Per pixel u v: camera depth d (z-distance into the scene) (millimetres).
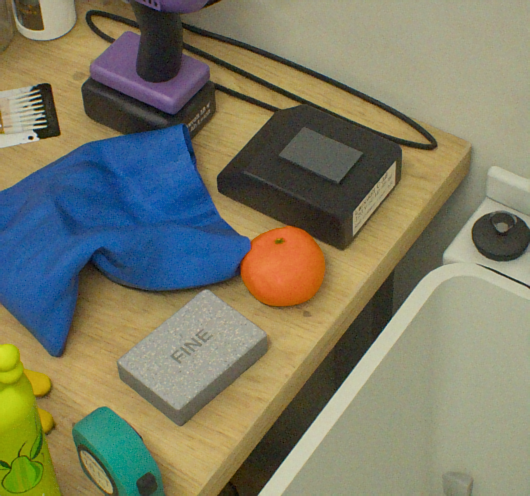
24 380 997
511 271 1309
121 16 1483
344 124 1311
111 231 1199
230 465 1161
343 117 1373
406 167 1338
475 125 1348
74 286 1194
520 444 1421
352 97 1398
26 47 1457
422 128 1362
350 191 1259
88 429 1083
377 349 1258
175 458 1145
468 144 1355
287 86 1410
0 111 1394
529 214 1345
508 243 1312
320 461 1216
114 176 1320
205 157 1353
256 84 1413
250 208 1311
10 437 996
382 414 1303
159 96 1312
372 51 1360
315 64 1417
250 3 1412
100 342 1220
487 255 1313
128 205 1302
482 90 1313
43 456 1041
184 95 1317
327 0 1349
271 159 1286
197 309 1207
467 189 1412
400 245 1297
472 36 1276
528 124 1308
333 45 1385
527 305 1294
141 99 1327
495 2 1236
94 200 1274
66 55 1448
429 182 1325
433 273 1309
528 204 1336
